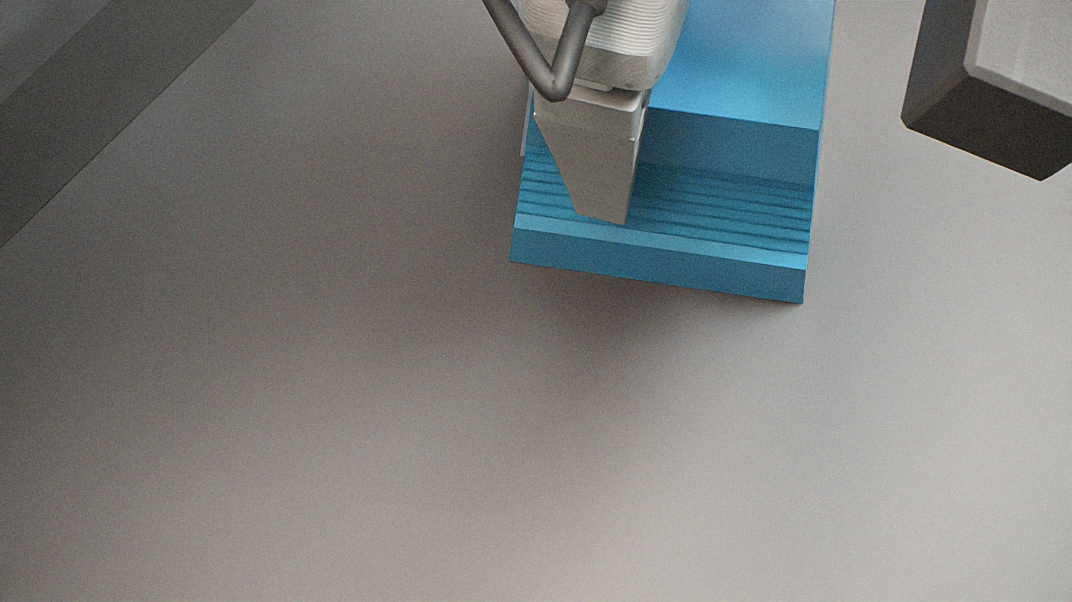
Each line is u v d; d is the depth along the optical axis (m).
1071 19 0.274
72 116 0.482
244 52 0.488
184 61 0.487
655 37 0.310
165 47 0.489
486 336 0.455
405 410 0.448
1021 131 0.279
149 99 0.483
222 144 0.478
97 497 0.441
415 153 0.475
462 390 0.449
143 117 0.481
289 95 0.483
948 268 0.459
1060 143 0.279
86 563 0.434
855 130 0.475
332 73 0.485
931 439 0.441
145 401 0.450
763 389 0.448
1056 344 0.450
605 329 0.455
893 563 0.430
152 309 0.460
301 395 0.450
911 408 0.445
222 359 0.454
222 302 0.460
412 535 0.435
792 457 0.441
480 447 0.443
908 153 0.472
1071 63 0.271
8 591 0.432
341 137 0.478
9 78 0.487
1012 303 0.455
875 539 0.432
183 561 0.434
